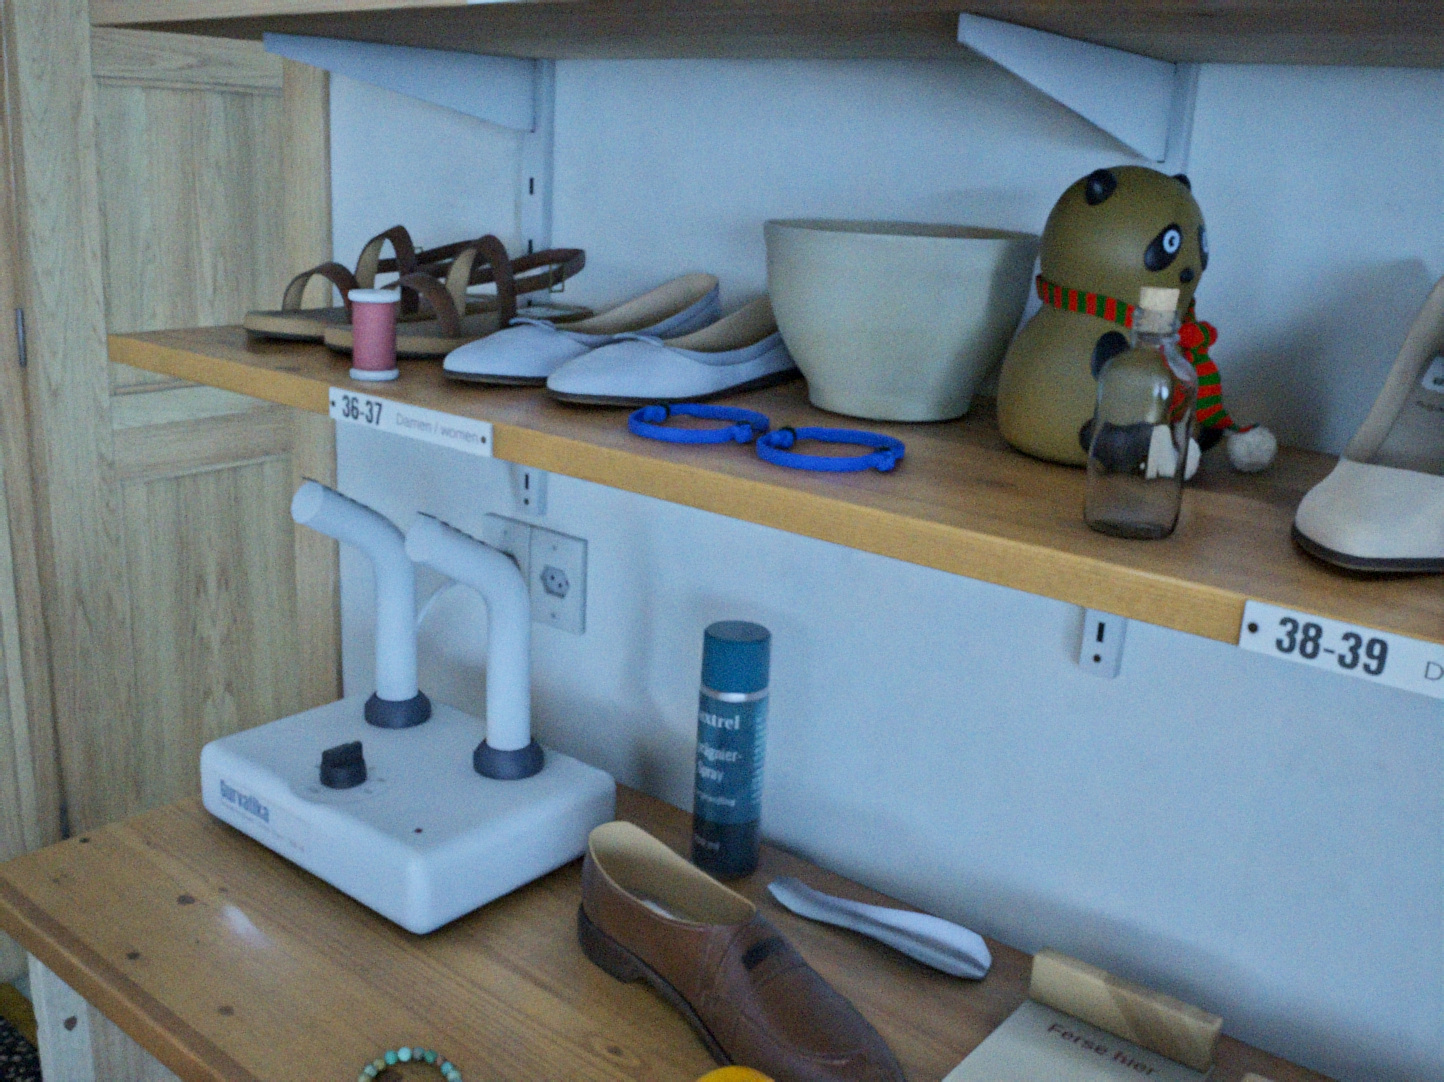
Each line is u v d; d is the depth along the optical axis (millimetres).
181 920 933
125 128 2137
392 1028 833
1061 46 670
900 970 923
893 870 1040
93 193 2106
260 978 874
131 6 877
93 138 2087
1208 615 504
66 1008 1033
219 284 2329
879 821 1039
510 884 970
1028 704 941
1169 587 511
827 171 963
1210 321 815
